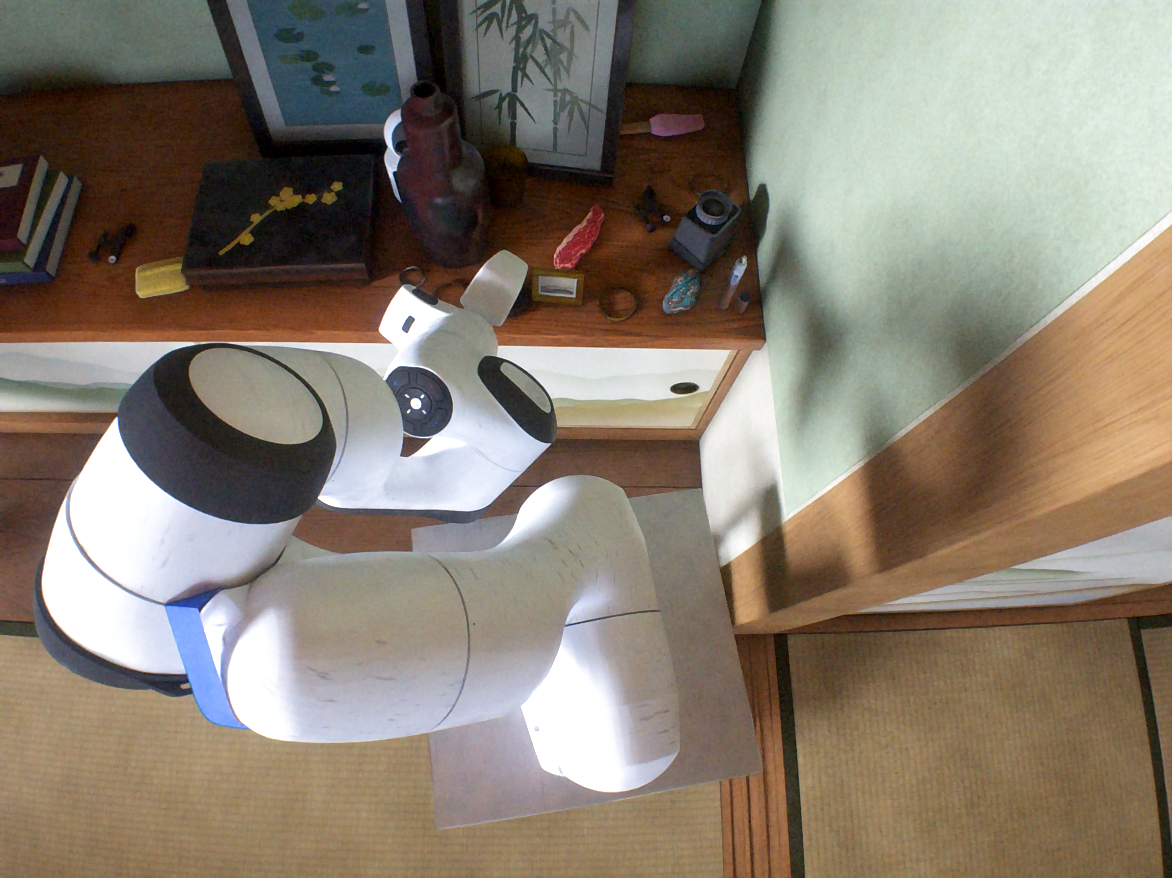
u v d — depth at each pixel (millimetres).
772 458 1044
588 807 1286
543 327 1060
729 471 1299
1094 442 402
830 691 1391
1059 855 1290
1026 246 468
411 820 1256
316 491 346
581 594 491
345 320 1043
